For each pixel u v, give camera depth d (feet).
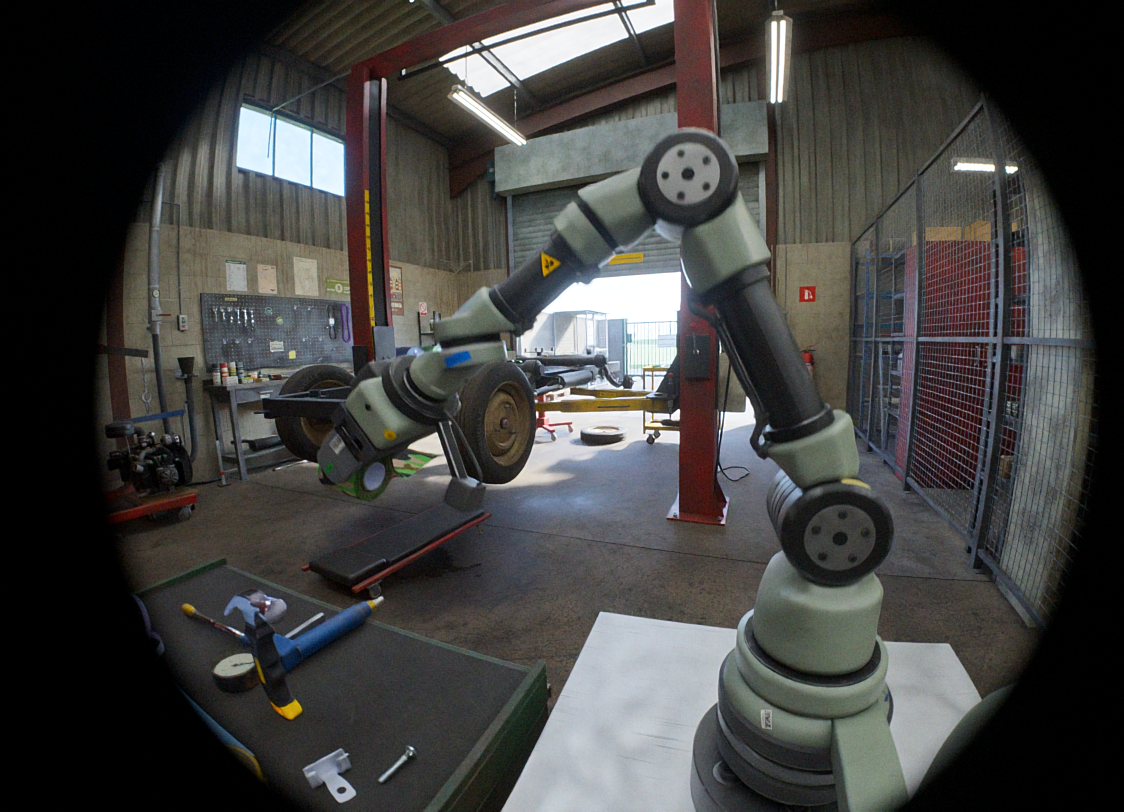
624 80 18.889
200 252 11.745
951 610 5.523
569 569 7.331
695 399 9.103
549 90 19.729
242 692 1.414
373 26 13.389
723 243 0.907
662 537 8.470
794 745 0.910
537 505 10.311
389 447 1.198
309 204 15.343
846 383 17.968
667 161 0.896
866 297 15.531
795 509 0.930
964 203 15.373
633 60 18.312
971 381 9.729
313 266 15.659
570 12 9.385
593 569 7.316
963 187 15.268
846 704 0.896
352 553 6.869
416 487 11.787
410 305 20.654
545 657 5.188
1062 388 4.599
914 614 5.559
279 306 14.424
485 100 19.644
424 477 12.696
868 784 0.718
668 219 0.921
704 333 8.847
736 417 21.569
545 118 20.435
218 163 11.830
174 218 10.795
